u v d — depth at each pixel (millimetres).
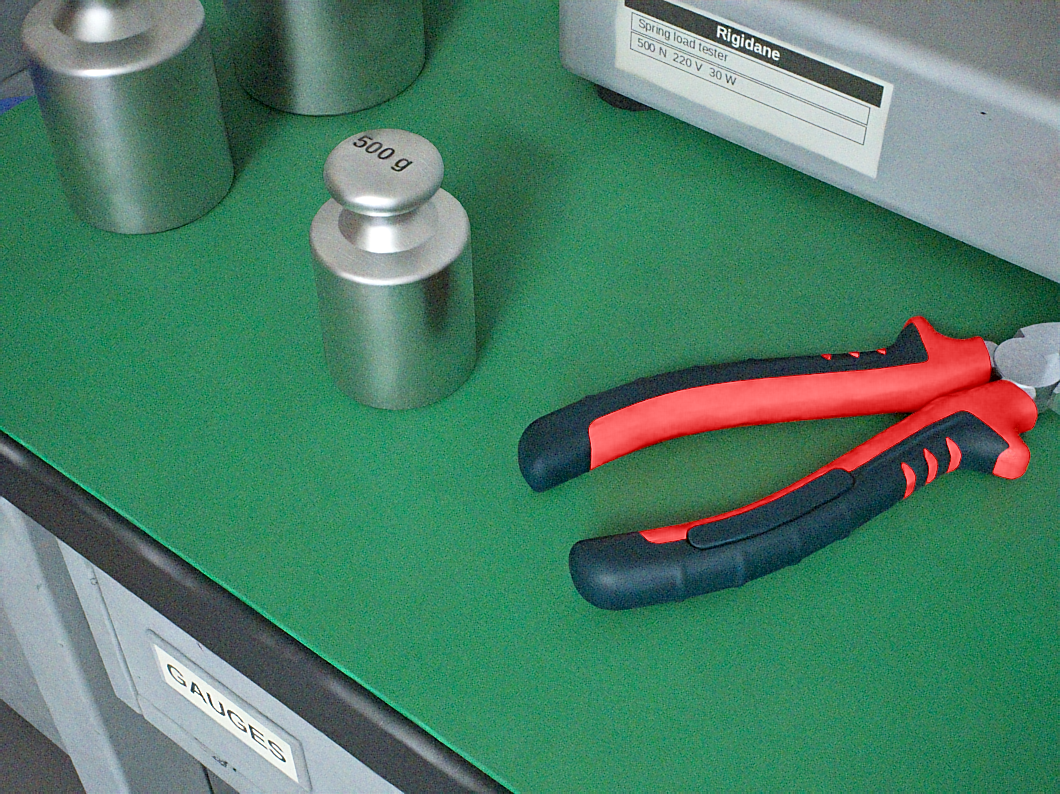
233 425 370
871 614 330
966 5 394
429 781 315
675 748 306
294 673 329
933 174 395
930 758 304
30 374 383
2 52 993
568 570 338
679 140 453
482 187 437
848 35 388
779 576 337
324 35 440
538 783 301
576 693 316
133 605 472
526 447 347
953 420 351
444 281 349
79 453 364
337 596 334
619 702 314
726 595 333
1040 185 376
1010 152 376
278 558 341
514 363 385
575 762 304
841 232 422
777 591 334
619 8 430
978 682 317
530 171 442
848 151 408
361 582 336
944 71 376
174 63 391
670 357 387
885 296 403
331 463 361
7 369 385
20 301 403
